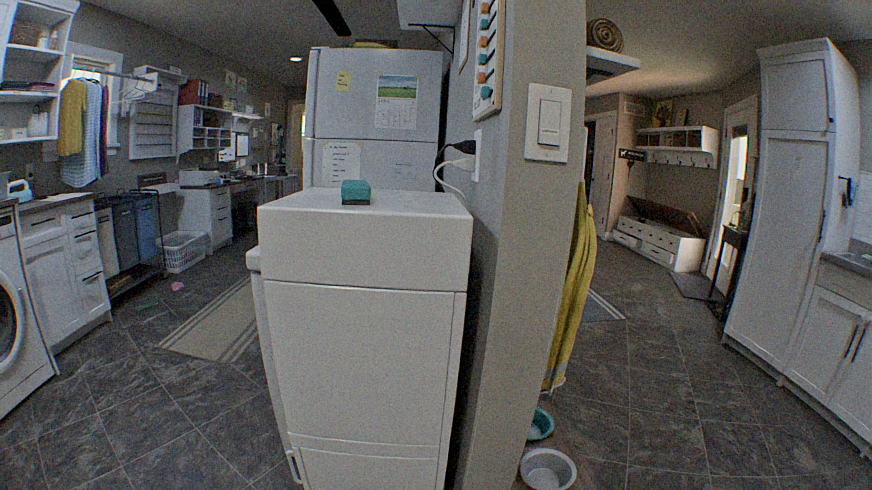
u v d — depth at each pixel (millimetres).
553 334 553
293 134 6771
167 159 2907
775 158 1474
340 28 2931
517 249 517
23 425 534
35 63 987
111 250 1795
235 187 3714
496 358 558
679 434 1149
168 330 1744
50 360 943
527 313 541
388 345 555
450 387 579
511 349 555
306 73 5060
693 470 916
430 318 546
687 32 2039
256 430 1164
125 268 1962
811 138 1138
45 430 614
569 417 1384
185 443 971
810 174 1181
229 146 3856
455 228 516
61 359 1085
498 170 537
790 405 1062
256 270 873
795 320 1242
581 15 440
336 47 3720
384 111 1645
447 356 564
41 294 1013
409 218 509
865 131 882
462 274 532
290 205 518
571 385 1632
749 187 2408
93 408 909
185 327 1820
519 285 530
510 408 586
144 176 2544
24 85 847
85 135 1393
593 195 5648
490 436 601
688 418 1241
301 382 567
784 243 1408
